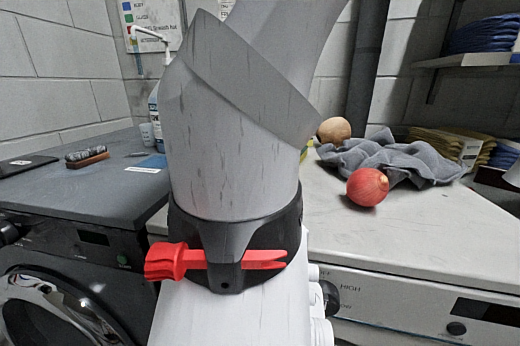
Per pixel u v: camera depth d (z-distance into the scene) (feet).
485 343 0.890
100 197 1.362
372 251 0.912
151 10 3.140
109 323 1.511
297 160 0.447
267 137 0.350
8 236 1.368
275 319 0.376
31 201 1.321
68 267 1.469
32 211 1.305
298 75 0.346
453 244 0.948
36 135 2.522
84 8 2.972
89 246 1.293
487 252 0.903
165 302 0.413
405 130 2.987
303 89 0.377
